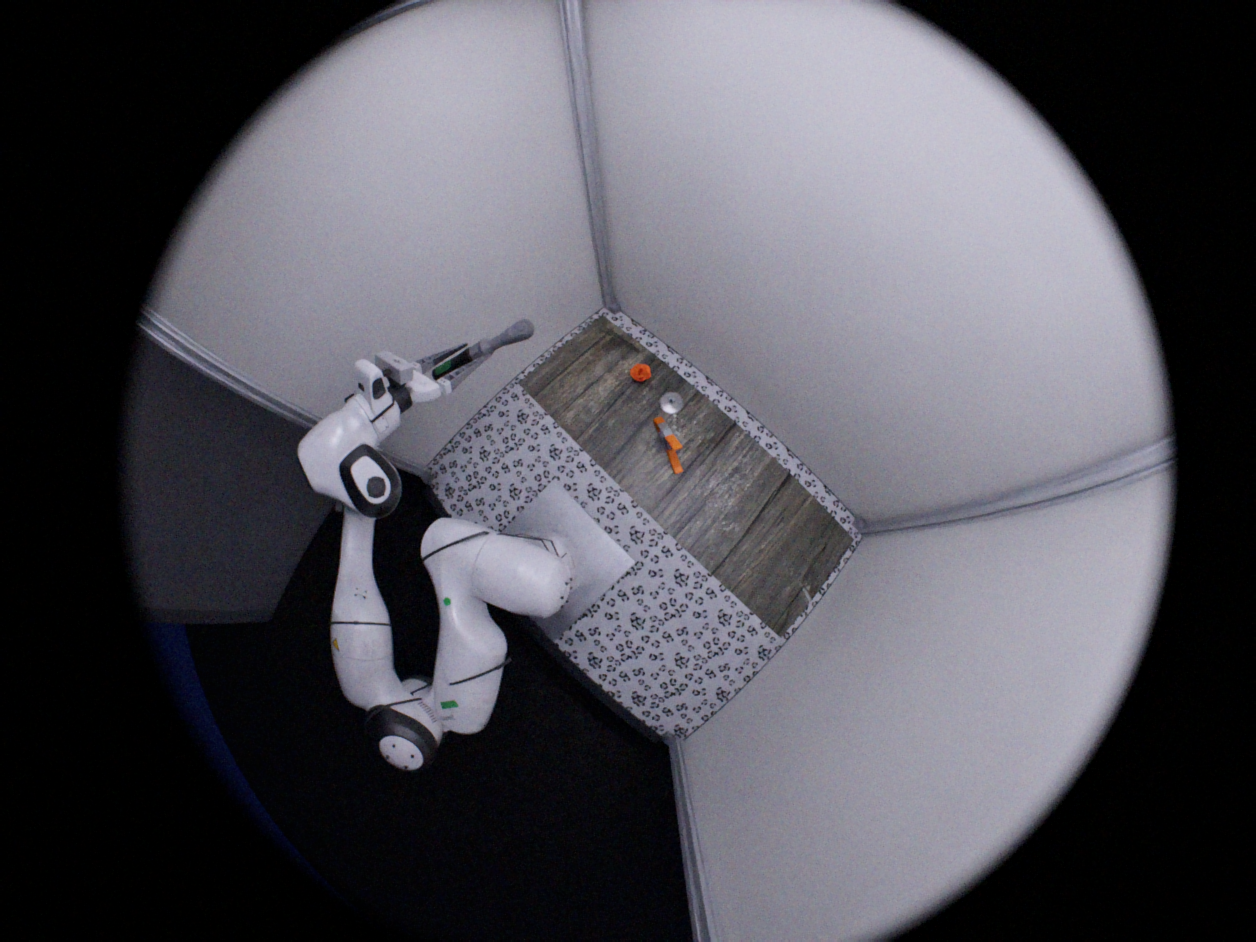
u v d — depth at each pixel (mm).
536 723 1343
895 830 108
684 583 758
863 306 368
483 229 457
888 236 251
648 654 712
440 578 374
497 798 1157
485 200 405
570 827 1115
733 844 242
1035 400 194
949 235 181
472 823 1054
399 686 323
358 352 425
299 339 291
